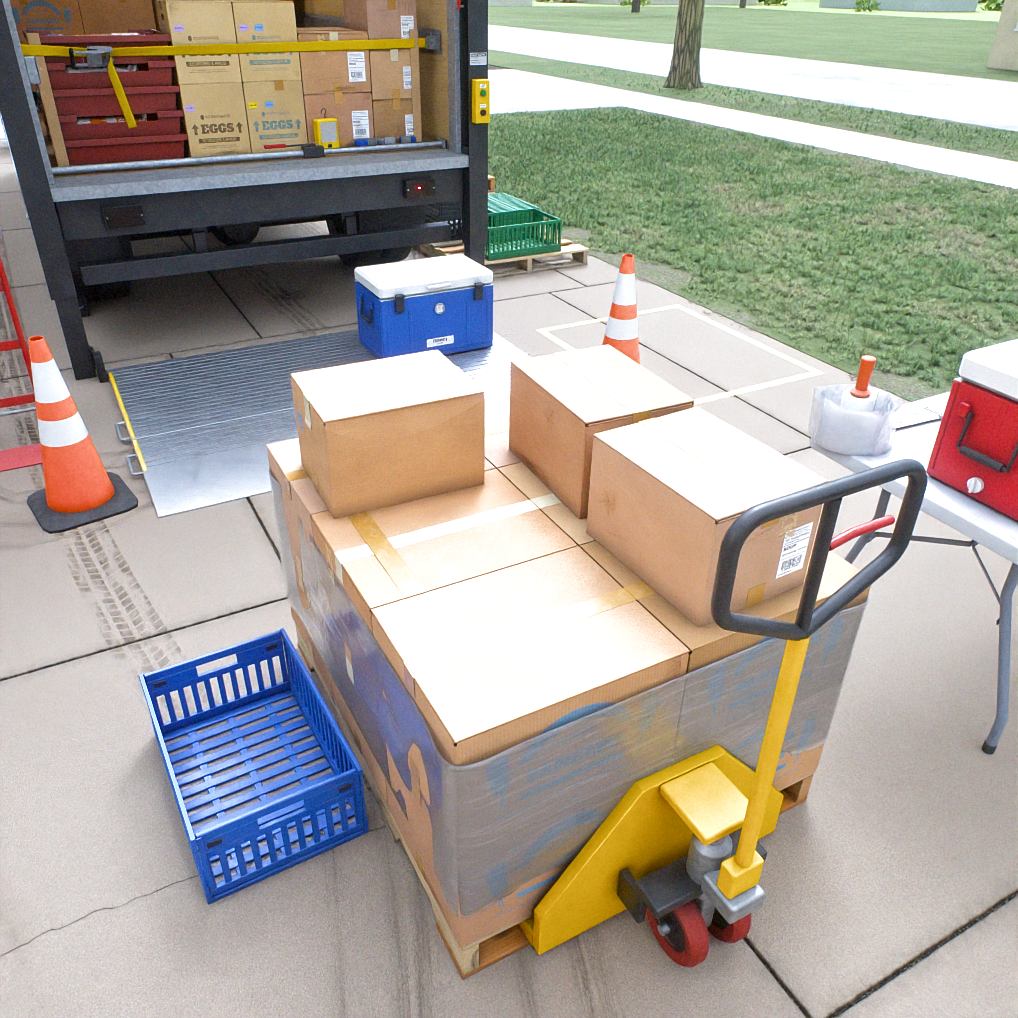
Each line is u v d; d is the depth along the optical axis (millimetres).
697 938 1786
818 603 1821
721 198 8343
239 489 3559
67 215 4181
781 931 1952
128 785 2274
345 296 5749
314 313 5452
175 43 4439
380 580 1850
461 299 4631
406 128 5209
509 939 1909
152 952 1888
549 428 2110
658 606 1788
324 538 1997
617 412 1983
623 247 6826
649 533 1795
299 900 1999
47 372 3144
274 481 2390
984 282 6200
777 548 1743
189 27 4435
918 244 7061
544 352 4944
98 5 6274
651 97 15708
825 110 14328
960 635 2850
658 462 1780
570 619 1747
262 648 2457
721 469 1759
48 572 3070
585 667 1626
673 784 1767
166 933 1926
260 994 1814
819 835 2173
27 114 3861
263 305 5568
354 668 2043
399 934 1932
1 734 2418
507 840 1678
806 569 1839
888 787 2306
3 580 3026
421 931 1939
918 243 7021
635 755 1754
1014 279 6247
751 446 1847
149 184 4235
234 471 3656
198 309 5483
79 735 2419
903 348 5015
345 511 2057
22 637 2770
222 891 1996
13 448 3846
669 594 1789
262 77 4706
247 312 5449
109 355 4807
